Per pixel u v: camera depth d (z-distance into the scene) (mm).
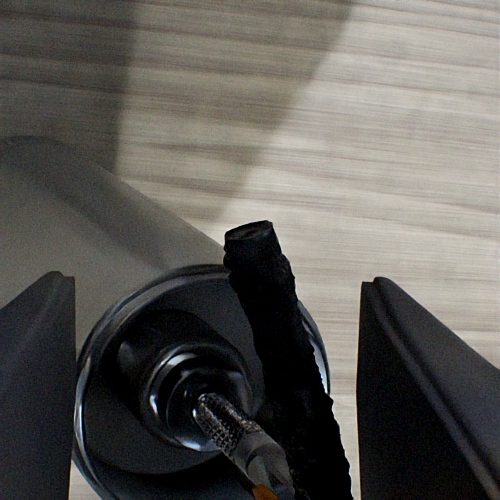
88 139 212
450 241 241
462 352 100
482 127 238
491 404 88
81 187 166
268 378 98
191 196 220
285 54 221
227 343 134
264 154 224
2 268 160
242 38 217
